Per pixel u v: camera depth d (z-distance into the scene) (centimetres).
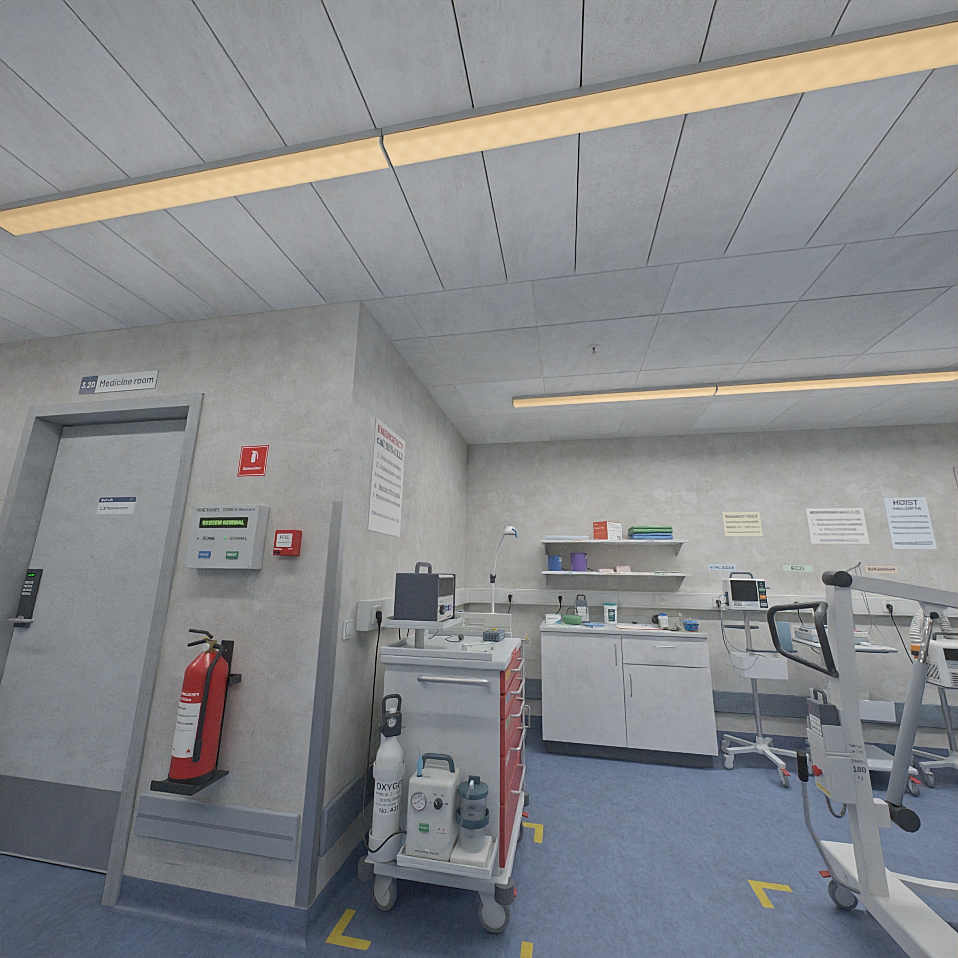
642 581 376.8
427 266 184.5
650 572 377.1
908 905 145.0
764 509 370.2
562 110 116.4
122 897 167.4
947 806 250.9
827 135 127.4
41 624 218.4
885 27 101.7
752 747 299.2
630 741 303.6
